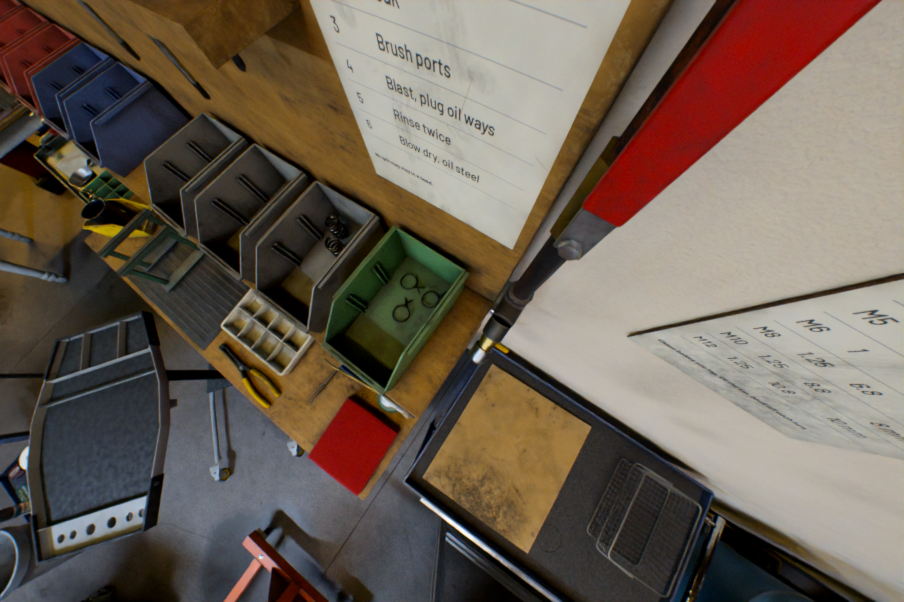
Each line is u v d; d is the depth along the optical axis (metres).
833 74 0.072
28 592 1.229
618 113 0.117
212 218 0.332
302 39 0.134
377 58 0.117
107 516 0.715
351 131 0.186
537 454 0.677
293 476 1.379
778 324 0.151
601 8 0.063
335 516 1.322
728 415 0.299
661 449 0.696
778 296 0.142
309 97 0.179
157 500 0.727
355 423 0.597
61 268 1.780
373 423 0.596
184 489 1.365
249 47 0.167
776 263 0.128
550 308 0.353
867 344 0.127
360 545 1.283
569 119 0.092
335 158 0.243
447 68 0.102
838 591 1.018
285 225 0.299
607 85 0.077
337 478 0.563
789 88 0.080
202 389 1.518
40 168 1.855
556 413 0.704
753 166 0.103
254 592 1.228
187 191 0.311
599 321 0.300
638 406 0.487
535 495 0.650
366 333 0.324
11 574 1.014
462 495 0.654
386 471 1.380
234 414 1.475
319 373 0.656
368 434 0.590
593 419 0.703
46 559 0.668
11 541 1.045
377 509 1.329
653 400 0.411
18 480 1.271
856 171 0.085
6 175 2.061
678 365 0.262
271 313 0.700
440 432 0.704
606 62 0.072
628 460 0.671
